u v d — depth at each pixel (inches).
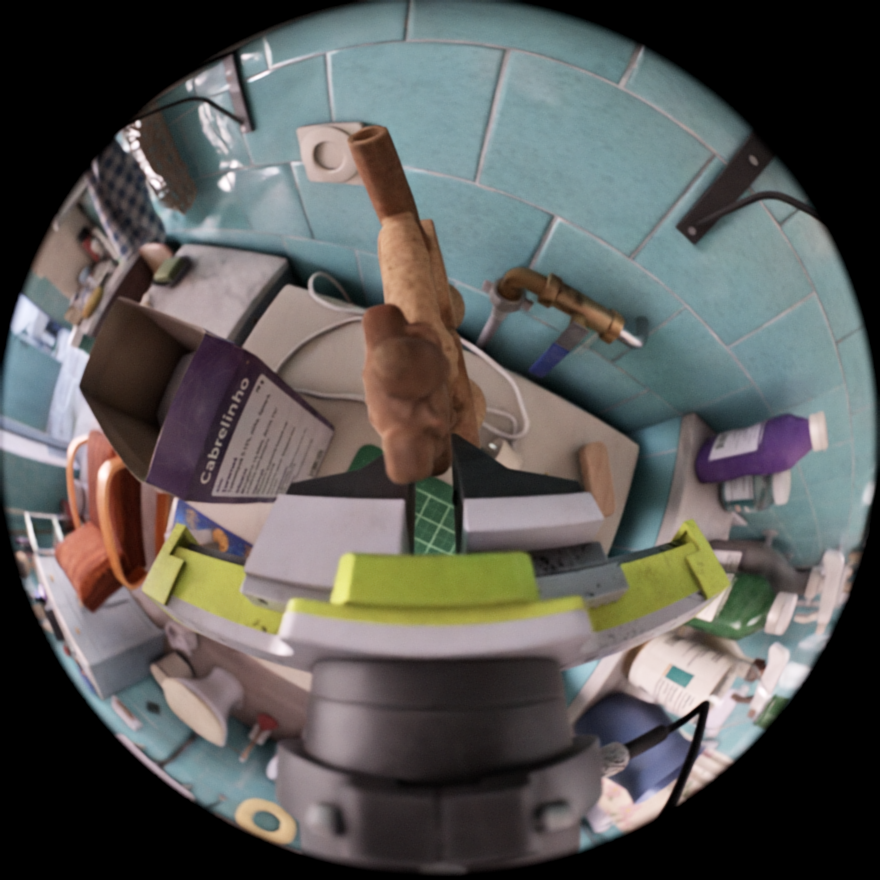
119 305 4.22
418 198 8.80
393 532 2.60
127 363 5.77
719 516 10.83
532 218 7.88
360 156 2.72
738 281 4.51
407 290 4.20
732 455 8.43
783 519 11.80
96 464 25.17
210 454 4.99
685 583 2.11
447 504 12.79
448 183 7.66
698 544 2.46
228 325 13.76
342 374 13.67
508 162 5.96
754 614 3.72
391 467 2.52
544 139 4.57
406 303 4.23
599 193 5.55
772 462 5.76
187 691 18.13
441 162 6.79
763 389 6.81
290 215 11.34
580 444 13.94
